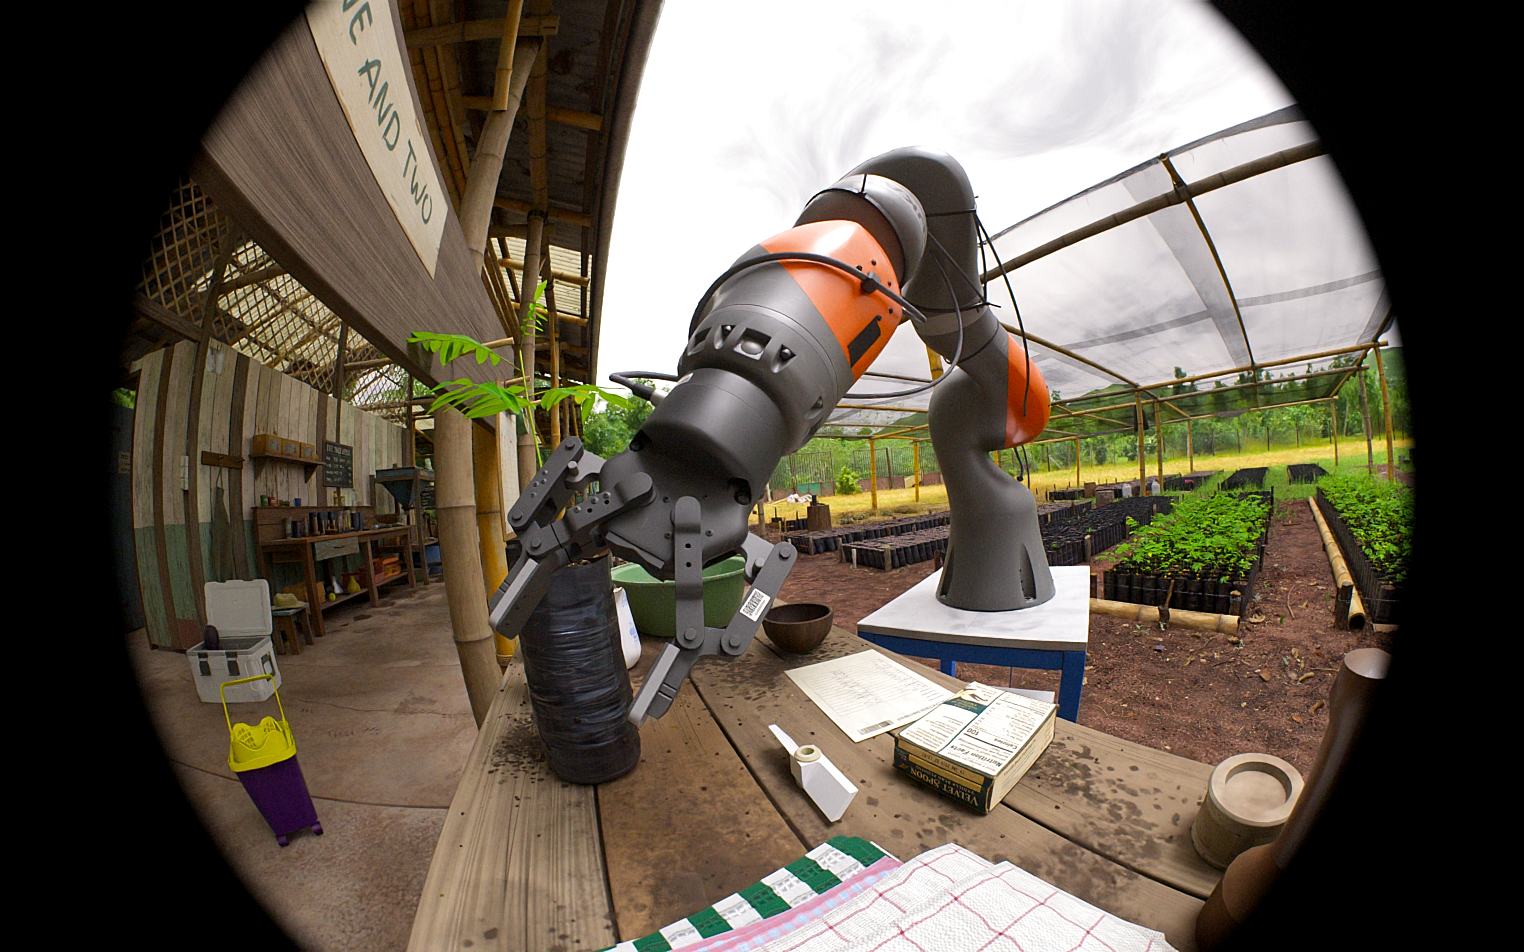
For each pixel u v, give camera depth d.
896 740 0.270
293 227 0.099
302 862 0.338
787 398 0.229
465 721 1.294
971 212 0.465
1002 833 0.179
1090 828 0.153
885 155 0.469
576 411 8.505
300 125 0.072
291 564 2.212
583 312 3.981
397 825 0.636
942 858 0.157
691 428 0.198
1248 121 0.519
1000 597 0.635
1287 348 2.412
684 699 0.434
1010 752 0.219
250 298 2.148
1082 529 3.349
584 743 0.267
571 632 0.273
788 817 0.237
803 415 0.237
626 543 0.192
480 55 1.093
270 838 0.333
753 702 0.419
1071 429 10.105
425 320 0.305
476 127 1.531
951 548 0.744
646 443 0.221
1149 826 0.129
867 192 0.347
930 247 0.524
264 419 1.914
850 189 0.348
